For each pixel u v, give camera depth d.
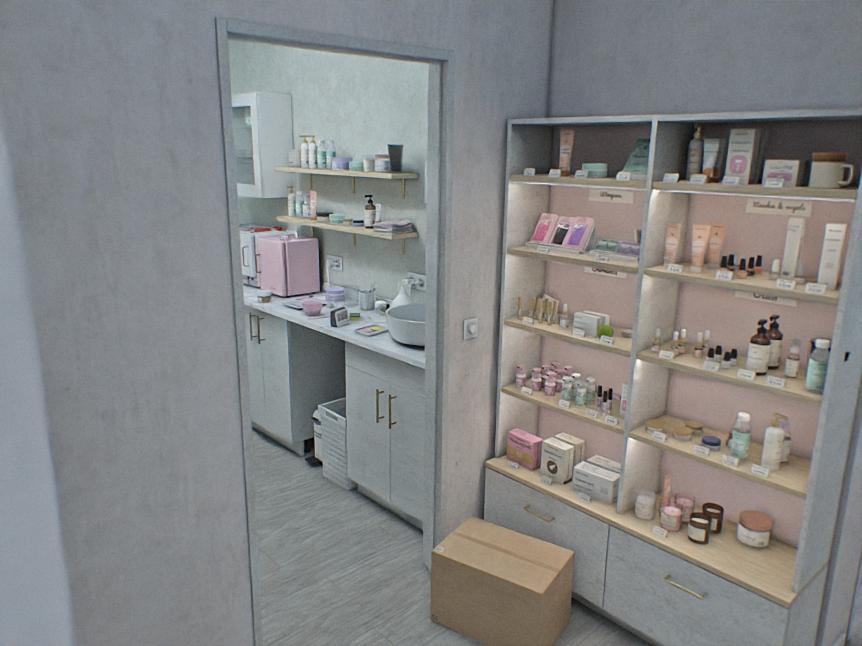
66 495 1.816
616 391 2.795
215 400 2.056
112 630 1.979
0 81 1.543
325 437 3.716
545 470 2.823
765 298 2.297
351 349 3.364
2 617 0.529
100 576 1.923
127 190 1.768
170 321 1.913
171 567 2.067
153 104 1.771
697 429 2.440
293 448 4.106
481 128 2.593
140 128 1.761
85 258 1.732
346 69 3.767
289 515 3.404
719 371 2.208
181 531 2.065
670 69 2.422
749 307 2.342
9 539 0.521
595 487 2.649
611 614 2.677
